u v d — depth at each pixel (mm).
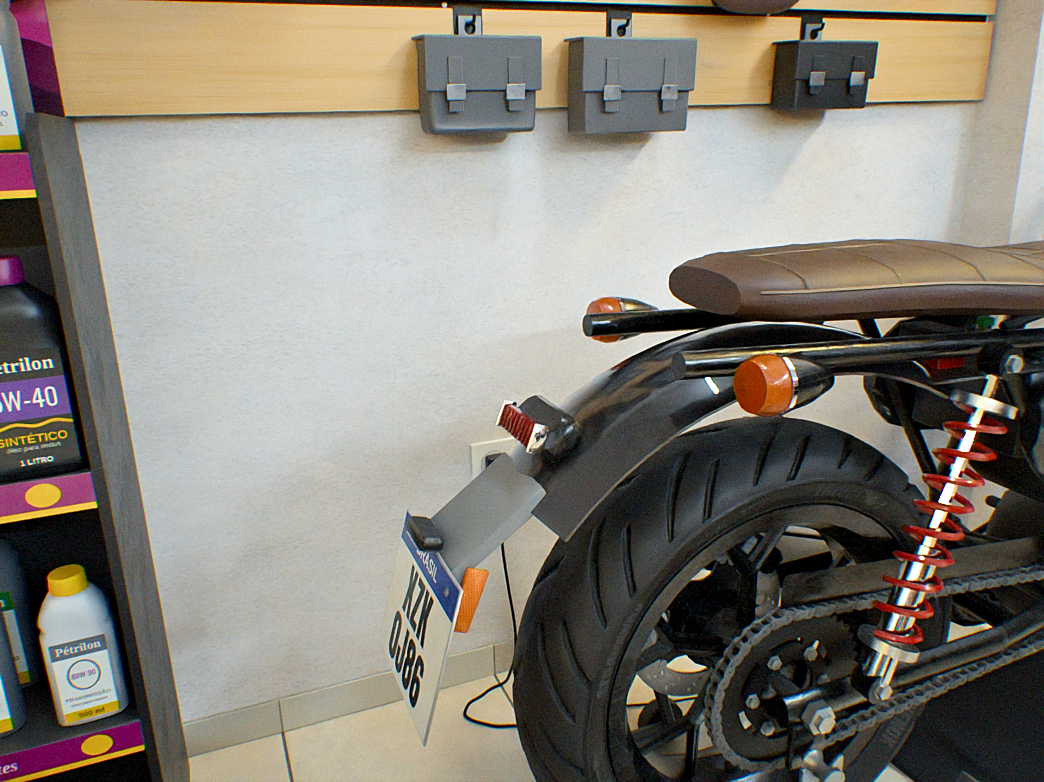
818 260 898
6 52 879
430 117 1226
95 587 986
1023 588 1222
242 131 1212
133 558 1049
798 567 1254
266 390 1327
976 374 990
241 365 1301
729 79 1459
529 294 1453
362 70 1229
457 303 1408
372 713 1540
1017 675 1589
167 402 1275
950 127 1705
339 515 1431
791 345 853
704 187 1527
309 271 1302
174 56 1134
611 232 1480
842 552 1104
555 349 1501
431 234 1359
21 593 1040
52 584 948
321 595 1459
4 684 962
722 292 883
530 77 1254
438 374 1429
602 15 1343
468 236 1383
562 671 912
